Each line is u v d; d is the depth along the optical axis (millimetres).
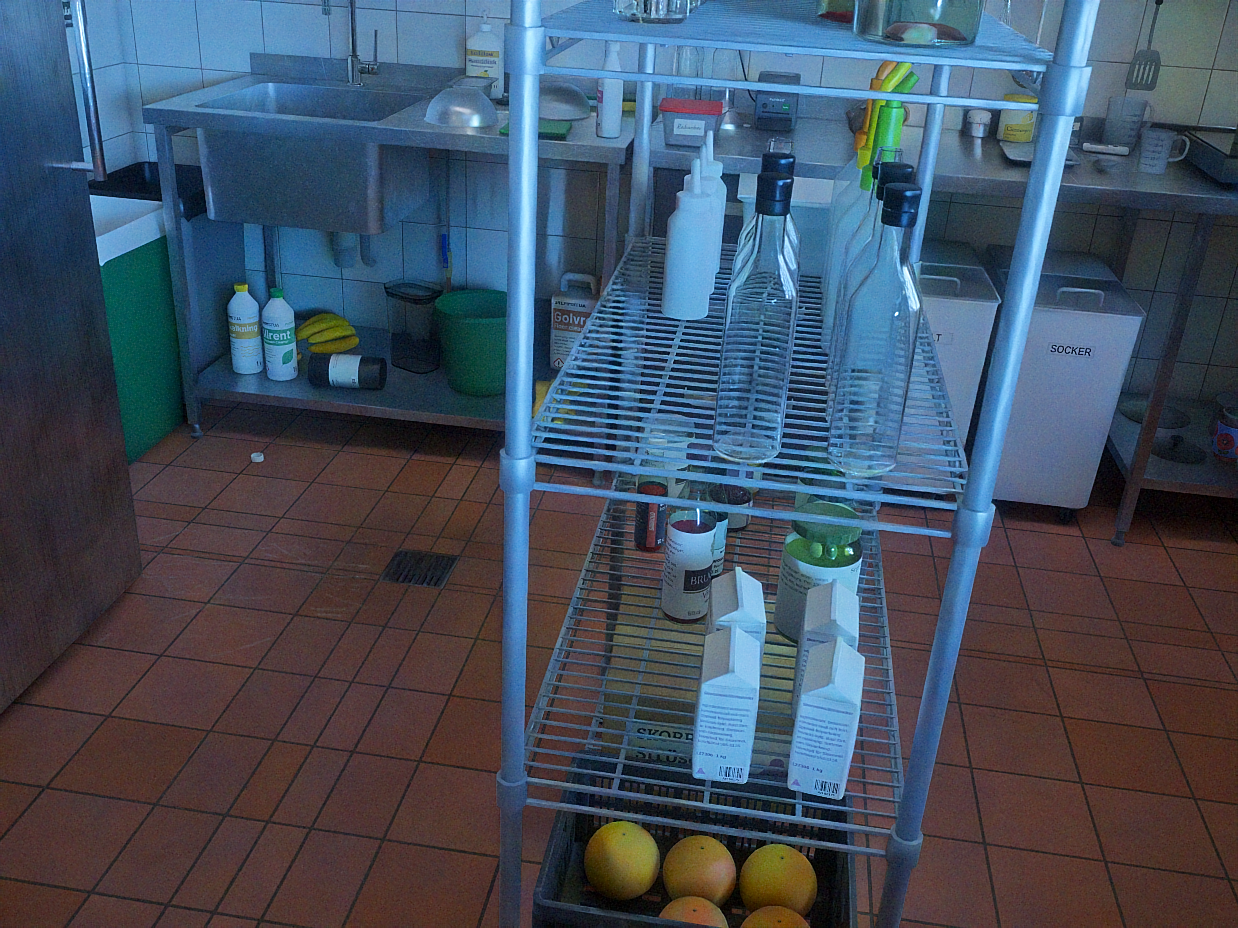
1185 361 3407
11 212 1993
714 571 1660
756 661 1277
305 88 3312
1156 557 2969
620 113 2828
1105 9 3050
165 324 3199
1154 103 3128
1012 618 2675
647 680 1790
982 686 2433
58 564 2248
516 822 1302
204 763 2099
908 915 1868
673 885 1623
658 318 2940
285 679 2330
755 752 1345
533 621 2561
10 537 2091
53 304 2139
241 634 2460
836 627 1331
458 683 2348
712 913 1542
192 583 2625
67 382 2210
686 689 1444
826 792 1274
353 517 2935
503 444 3366
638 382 3017
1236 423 2975
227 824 1968
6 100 1948
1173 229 3256
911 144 2977
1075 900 1915
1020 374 2887
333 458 3229
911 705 2362
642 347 1395
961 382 2916
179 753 2119
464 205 3532
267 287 3744
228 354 3448
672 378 3003
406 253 3625
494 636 2502
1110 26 3065
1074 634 2629
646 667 1820
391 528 2895
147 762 2093
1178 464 3005
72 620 2318
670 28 1002
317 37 3385
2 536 2069
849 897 1486
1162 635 2645
